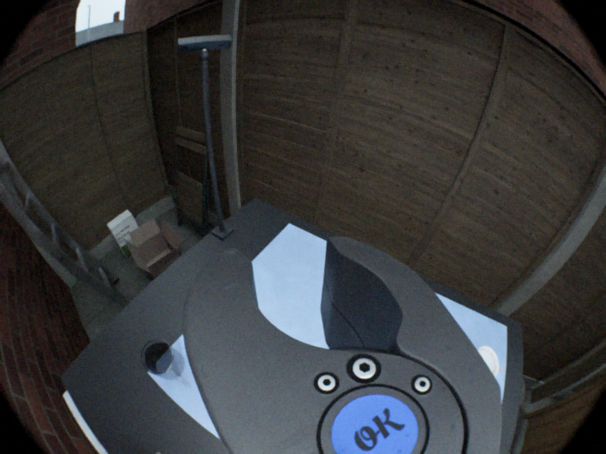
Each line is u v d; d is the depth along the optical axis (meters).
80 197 1.141
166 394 0.344
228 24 0.734
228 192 1.488
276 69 0.835
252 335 0.052
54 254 0.603
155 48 1.104
